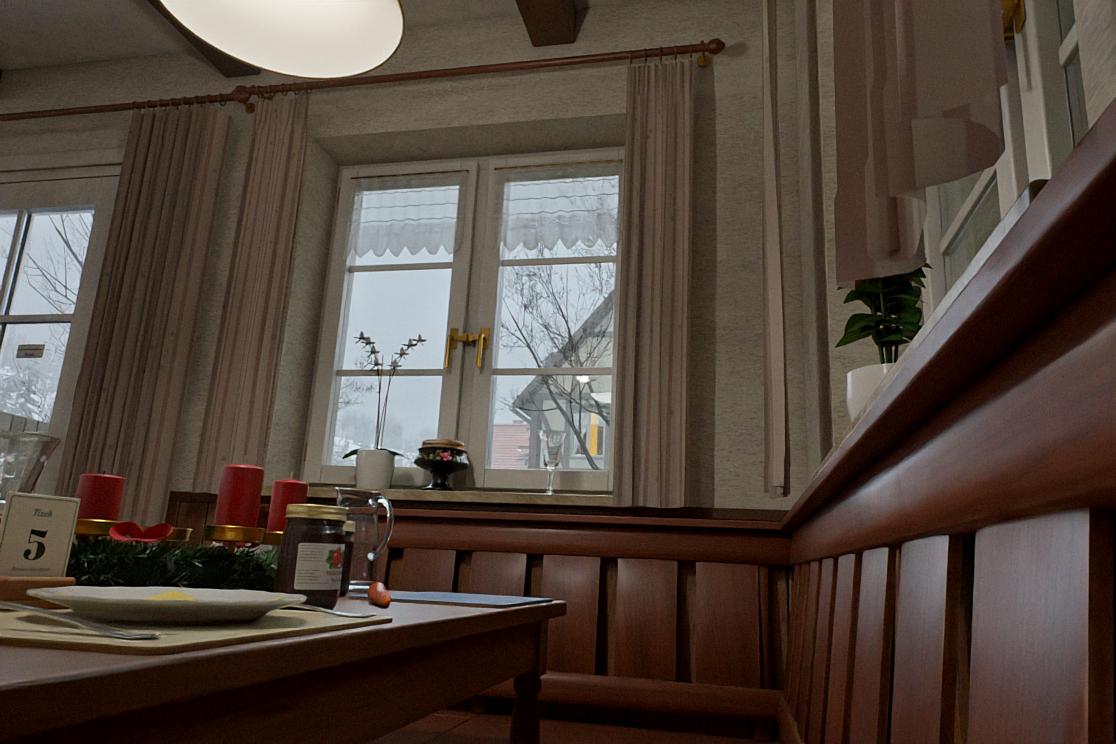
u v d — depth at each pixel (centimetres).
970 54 27.0
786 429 154.7
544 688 191.7
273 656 56.1
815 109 174.1
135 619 59.4
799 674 144.6
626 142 222.8
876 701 67.6
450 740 165.5
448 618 90.6
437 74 243.5
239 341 237.1
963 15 27.5
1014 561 37.0
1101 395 28.0
